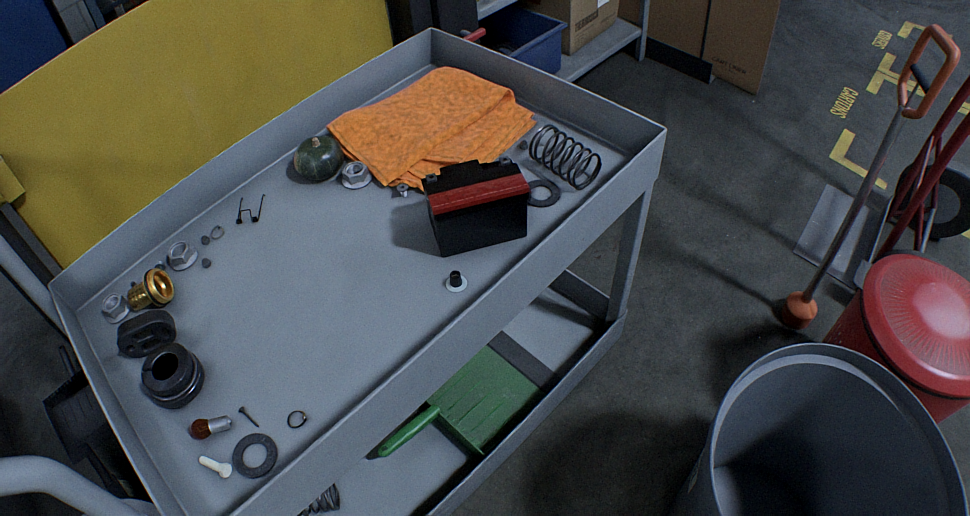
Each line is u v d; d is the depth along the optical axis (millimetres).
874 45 2023
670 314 1314
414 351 633
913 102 1752
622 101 1839
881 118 1702
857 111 1734
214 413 608
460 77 880
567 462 1128
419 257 716
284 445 577
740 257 1392
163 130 796
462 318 572
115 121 727
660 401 1183
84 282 716
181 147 836
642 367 1239
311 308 685
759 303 1300
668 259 1415
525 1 1754
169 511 488
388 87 955
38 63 1752
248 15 793
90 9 1915
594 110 796
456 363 619
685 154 1651
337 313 676
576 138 826
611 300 1016
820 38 2065
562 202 748
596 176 763
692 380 1202
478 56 906
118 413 584
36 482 304
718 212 1494
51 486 315
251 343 662
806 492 954
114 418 551
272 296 703
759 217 1468
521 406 1022
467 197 650
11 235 643
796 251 1378
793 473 976
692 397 1177
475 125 829
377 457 994
